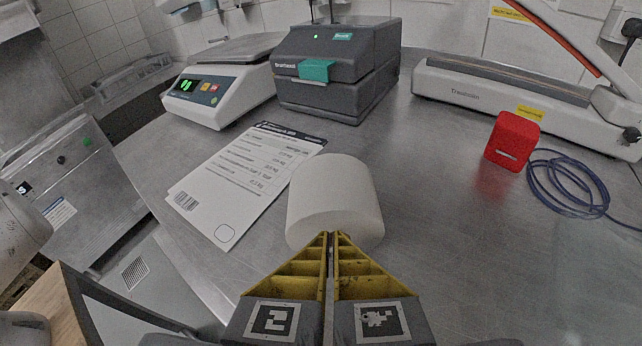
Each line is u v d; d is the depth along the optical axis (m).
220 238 0.228
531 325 0.120
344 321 0.069
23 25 0.472
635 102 0.171
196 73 0.460
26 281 0.705
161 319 0.658
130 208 1.168
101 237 1.031
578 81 0.317
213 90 0.387
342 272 0.109
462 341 0.129
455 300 0.154
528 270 0.153
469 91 0.333
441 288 0.164
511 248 0.174
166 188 0.304
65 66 1.029
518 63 0.392
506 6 0.336
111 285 1.038
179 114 0.455
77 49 1.057
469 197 0.228
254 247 0.220
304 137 0.348
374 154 0.304
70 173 0.822
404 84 0.467
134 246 1.259
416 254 0.192
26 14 0.466
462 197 0.230
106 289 0.484
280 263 0.204
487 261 0.171
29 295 0.289
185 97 0.430
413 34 0.513
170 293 1.014
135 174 0.344
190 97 0.419
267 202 0.259
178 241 0.232
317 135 0.353
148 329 0.858
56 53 0.949
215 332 0.864
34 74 0.828
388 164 0.286
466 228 0.201
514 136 0.220
